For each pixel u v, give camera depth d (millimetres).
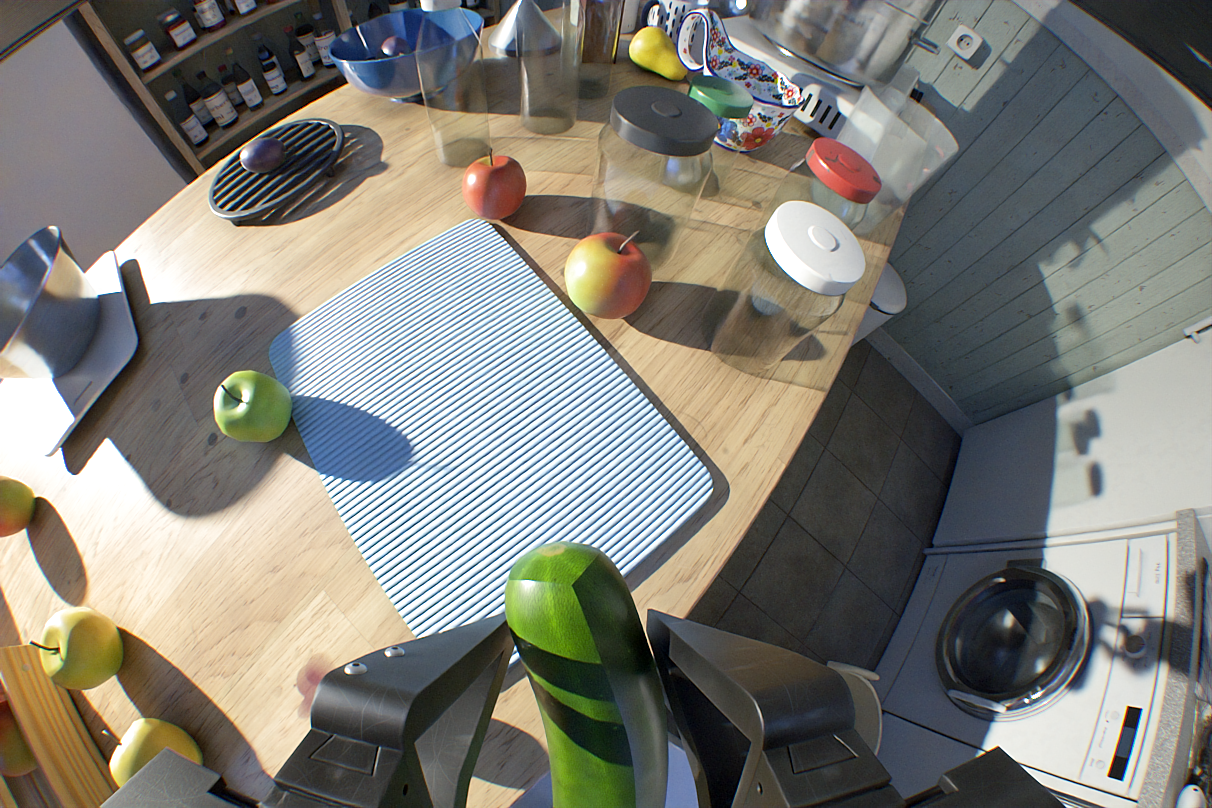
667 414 276
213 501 217
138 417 228
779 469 269
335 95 401
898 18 282
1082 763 248
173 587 189
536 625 93
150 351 250
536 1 1190
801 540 1093
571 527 238
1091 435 638
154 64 552
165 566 193
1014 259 761
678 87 457
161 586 187
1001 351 960
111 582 177
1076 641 406
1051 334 776
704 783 64
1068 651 409
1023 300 804
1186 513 286
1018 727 419
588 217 337
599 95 425
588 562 103
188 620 183
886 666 903
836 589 1042
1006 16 391
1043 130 496
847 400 1293
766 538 1088
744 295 323
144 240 294
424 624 207
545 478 247
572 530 237
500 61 448
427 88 359
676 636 93
